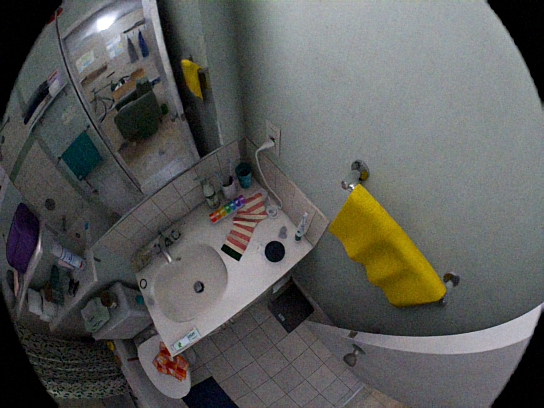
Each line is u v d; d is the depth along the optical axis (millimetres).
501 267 109
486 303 142
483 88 73
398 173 281
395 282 325
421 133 203
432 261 280
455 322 238
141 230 657
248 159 862
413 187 264
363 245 356
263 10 276
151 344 800
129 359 709
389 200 330
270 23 294
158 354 772
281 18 265
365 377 739
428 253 285
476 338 80
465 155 148
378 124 266
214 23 335
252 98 549
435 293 225
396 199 312
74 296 334
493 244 129
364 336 416
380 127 266
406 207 298
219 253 735
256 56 406
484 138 106
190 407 844
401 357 244
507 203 91
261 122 592
